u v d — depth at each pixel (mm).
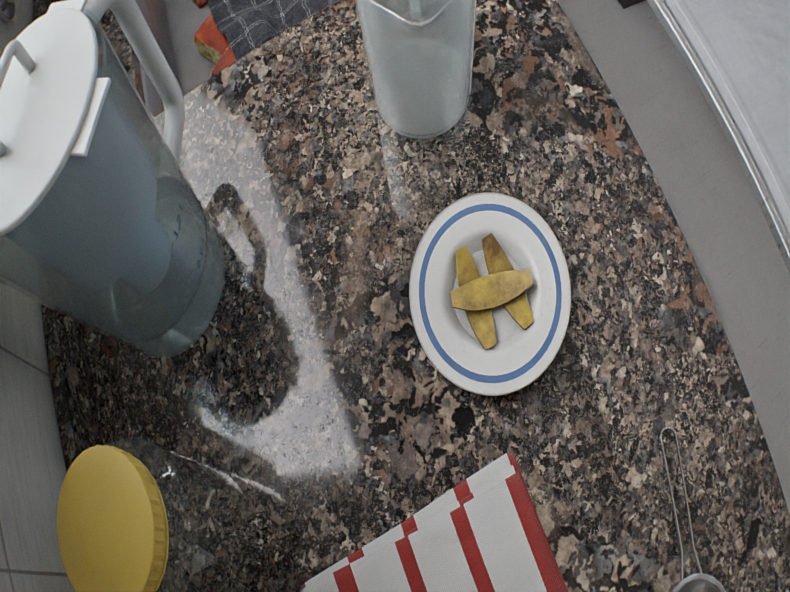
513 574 430
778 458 1036
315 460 470
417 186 524
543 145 526
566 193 513
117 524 296
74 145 271
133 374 499
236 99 564
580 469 453
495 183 520
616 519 441
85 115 274
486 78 548
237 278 515
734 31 568
